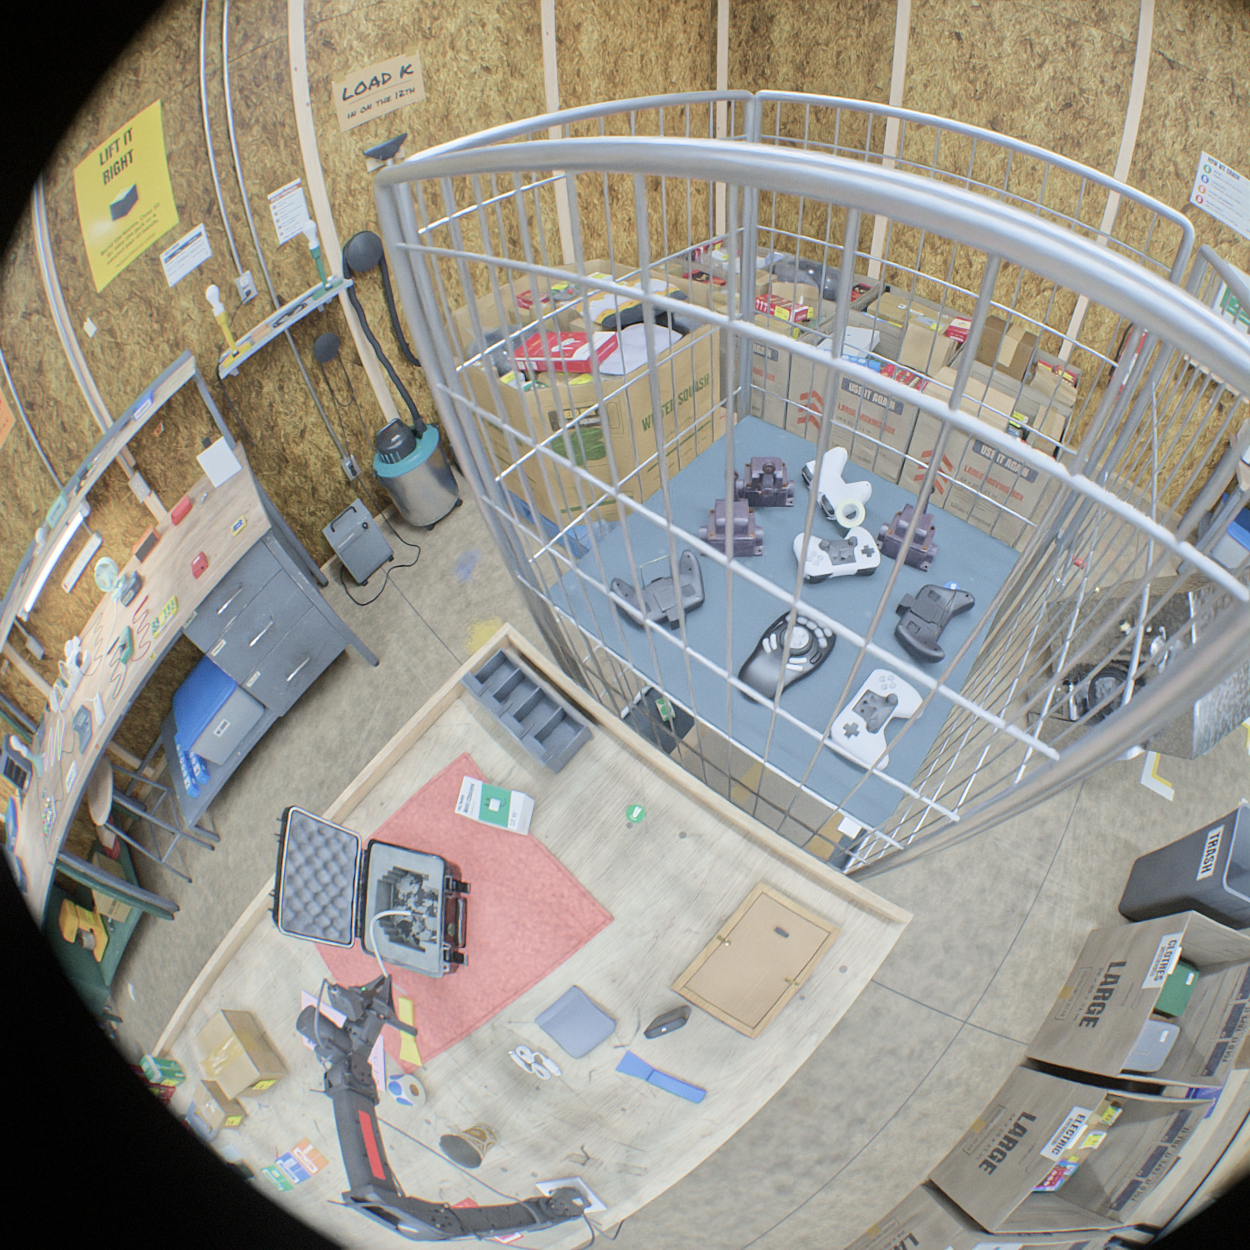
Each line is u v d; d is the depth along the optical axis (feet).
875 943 2.188
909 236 8.379
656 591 3.026
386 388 6.568
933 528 3.259
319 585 6.756
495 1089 1.469
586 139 0.724
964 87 5.661
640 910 2.298
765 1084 1.668
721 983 2.023
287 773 4.819
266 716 4.599
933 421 6.917
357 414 6.363
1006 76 5.085
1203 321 0.377
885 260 2.748
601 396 1.241
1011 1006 3.614
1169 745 3.731
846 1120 2.916
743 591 3.171
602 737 2.907
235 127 2.204
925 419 6.978
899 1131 2.740
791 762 2.540
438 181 5.378
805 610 1.288
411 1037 1.537
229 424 4.425
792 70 6.979
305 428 5.633
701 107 8.293
